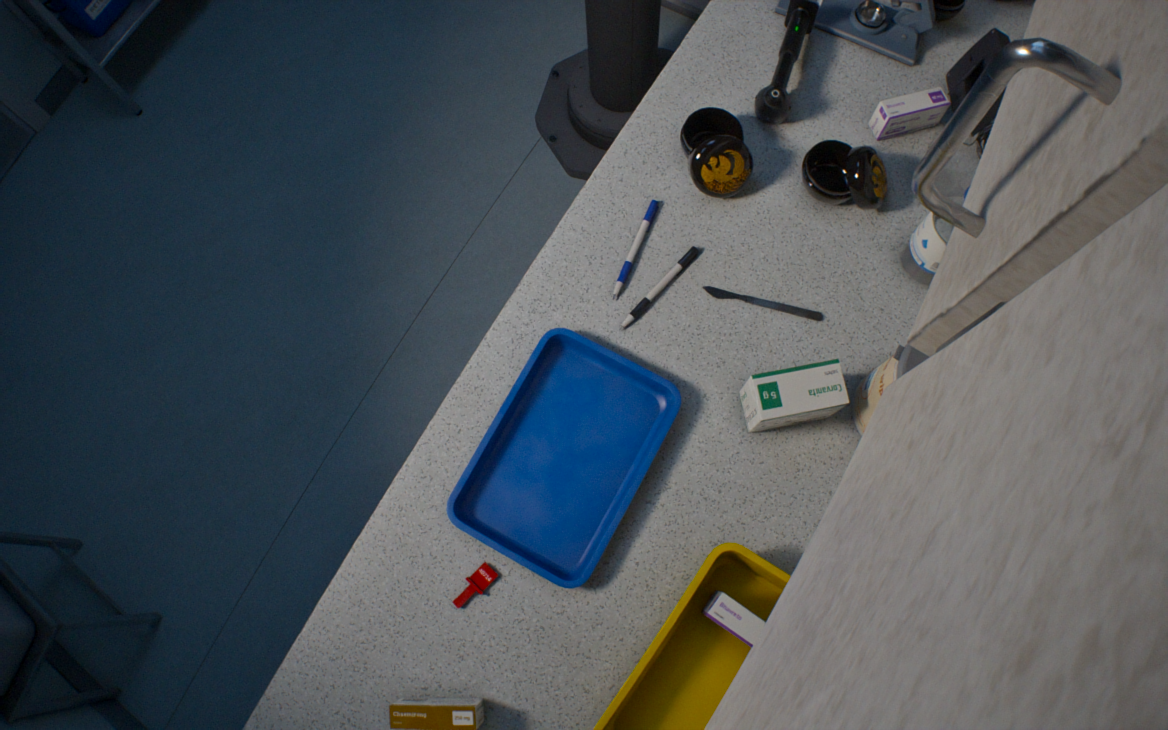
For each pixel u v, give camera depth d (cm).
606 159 95.3
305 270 190.9
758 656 29.4
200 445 178.2
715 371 86.7
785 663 25.2
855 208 92.1
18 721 123.8
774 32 100.5
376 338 184.6
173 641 163.8
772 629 29.8
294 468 175.8
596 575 80.6
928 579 17.5
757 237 91.4
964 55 92.7
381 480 174.3
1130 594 9.3
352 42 212.3
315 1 218.4
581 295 90.0
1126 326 13.6
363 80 207.8
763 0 102.3
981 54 88.9
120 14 190.0
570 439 84.9
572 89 187.1
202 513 173.1
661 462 83.9
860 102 96.7
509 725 76.1
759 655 29.3
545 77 205.0
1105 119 20.1
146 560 169.9
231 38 216.2
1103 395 13.3
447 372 181.4
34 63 196.2
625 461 83.9
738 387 86.1
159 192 200.6
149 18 222.0
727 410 85.3
